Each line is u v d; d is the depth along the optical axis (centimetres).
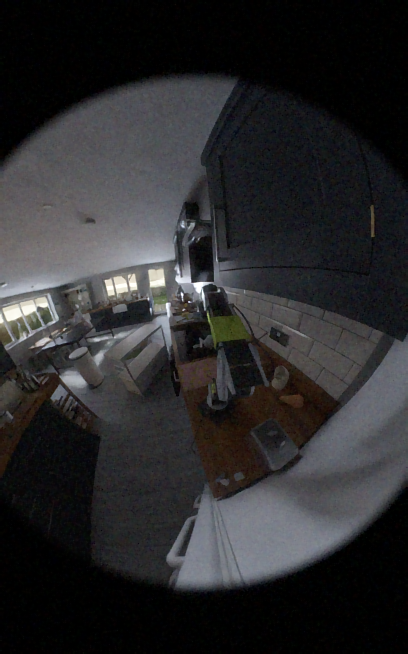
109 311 374.2
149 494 42.1
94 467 49.6
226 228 38.8
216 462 26.7
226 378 16.8
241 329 22.6
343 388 25.1
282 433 24.7
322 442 14.8
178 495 44.2
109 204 53.0
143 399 139.9
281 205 15.7
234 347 19.9
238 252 37.1
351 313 10.5
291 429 31.4
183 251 122.6
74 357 120.4
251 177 17.3
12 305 101.7
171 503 37.5
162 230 135.6
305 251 15.8
